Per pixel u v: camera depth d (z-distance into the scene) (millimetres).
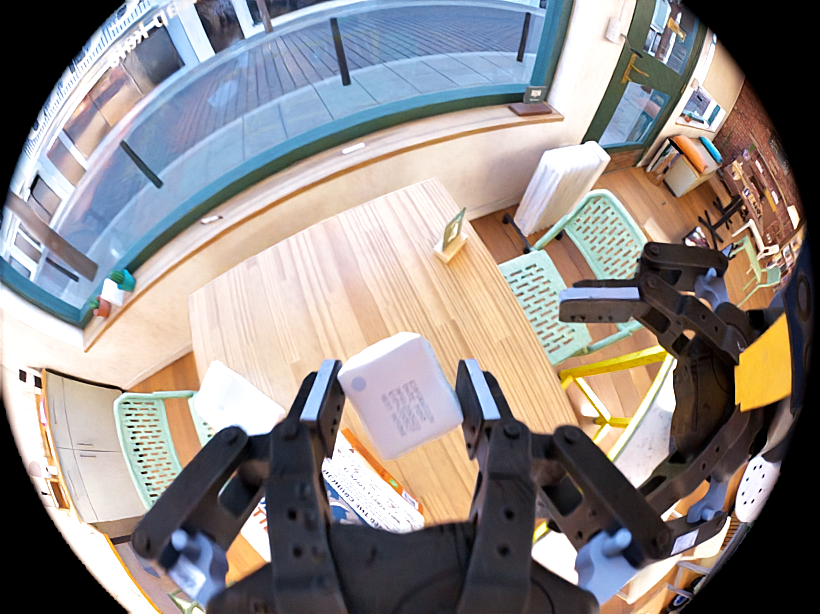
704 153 1249
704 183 1612
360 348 494
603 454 55
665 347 87
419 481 414
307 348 498
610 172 1556
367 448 437
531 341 480
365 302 520
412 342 97
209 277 903
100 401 849
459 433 438
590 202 651
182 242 733
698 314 61
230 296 542
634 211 1437
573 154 846
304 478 51
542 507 69
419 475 418
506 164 1093
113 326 722
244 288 546
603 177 1536
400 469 423
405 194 596
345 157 782
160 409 643
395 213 580
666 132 1154
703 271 70
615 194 1484
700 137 1283
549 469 64
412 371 95
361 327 506
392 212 581
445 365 477
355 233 569
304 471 57
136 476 395
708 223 1412
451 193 1155
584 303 98
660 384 411
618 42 390
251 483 64
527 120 828
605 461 53
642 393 1071
